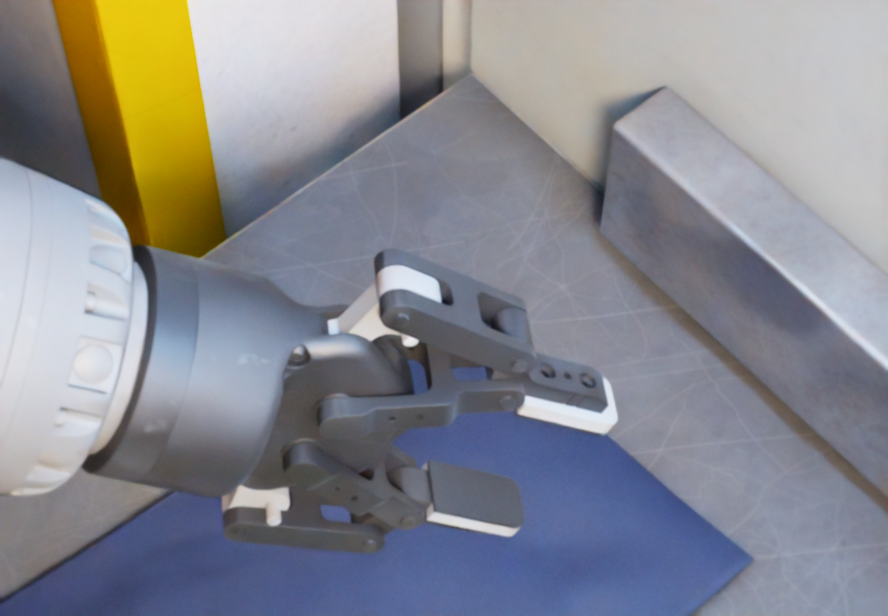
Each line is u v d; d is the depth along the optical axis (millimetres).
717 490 1020
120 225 613
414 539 986
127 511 1015
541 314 1077
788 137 937
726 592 990
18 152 1400
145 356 602
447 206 1115
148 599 971
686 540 994
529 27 1078
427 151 1135
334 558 980
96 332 580
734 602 987
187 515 999
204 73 1164
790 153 944
